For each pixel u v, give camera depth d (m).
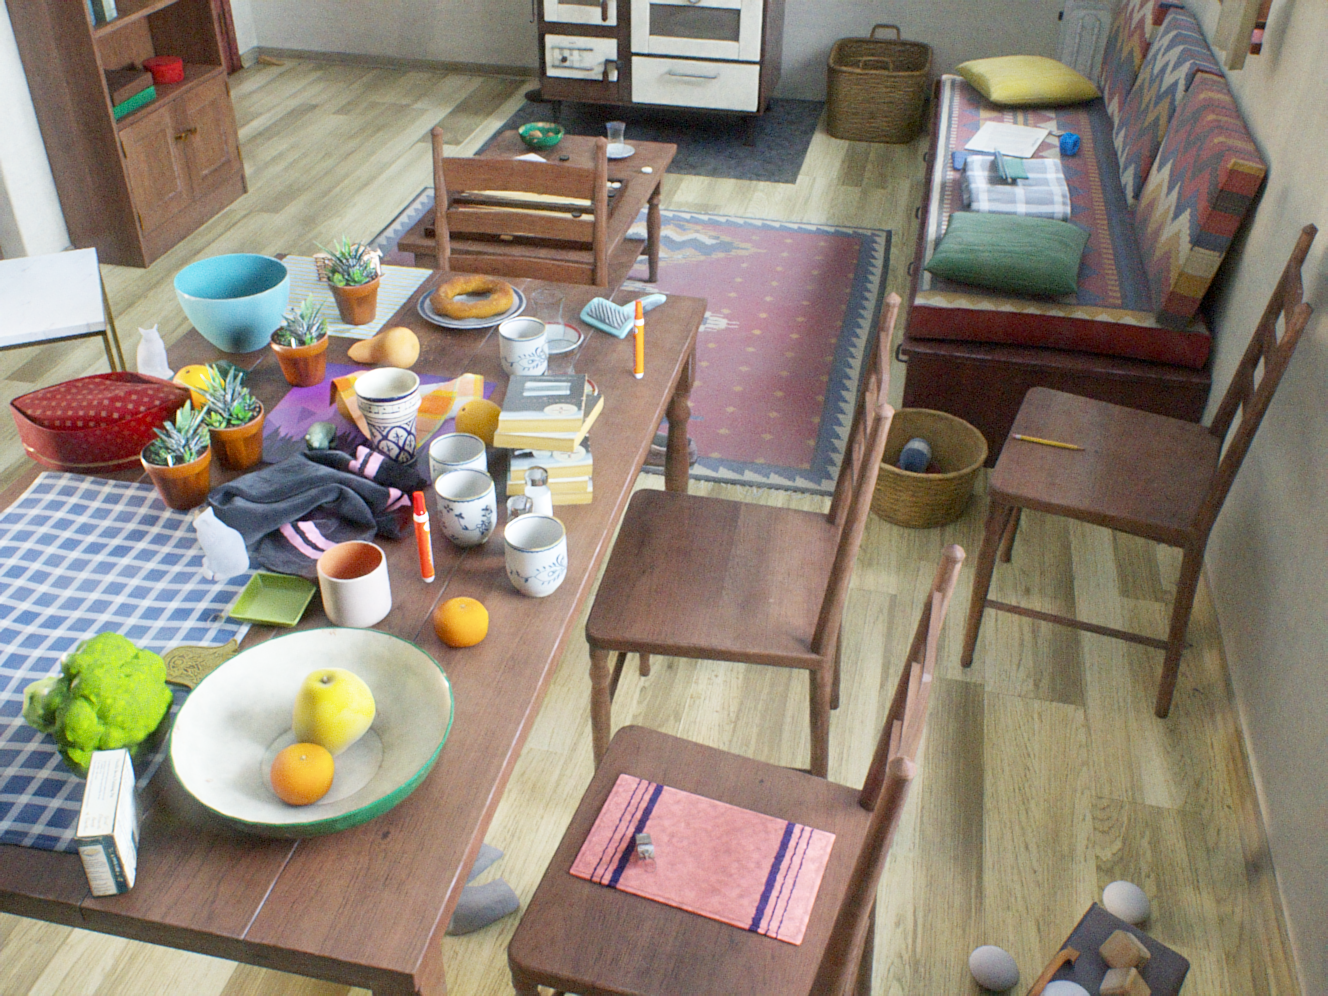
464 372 2.066
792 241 4.369
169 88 4.204
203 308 2.014
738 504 2.287
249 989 1.971
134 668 1.305
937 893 2.134
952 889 2.141
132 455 1.807
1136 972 1.640
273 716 1.392
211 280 2.147
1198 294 2.883
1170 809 2.291
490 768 1.354
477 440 1.742
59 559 1.644
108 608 1.564
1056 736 2.439
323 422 1.846
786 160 5.031
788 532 2.218
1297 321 1.985
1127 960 1.666
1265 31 2.907
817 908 1.569
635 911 1.562
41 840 1.266
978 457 3.007
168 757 1.362
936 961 2.026
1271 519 2.380
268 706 1.399
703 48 4.921
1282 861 2.080
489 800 1.318
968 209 3.464
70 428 1.777
